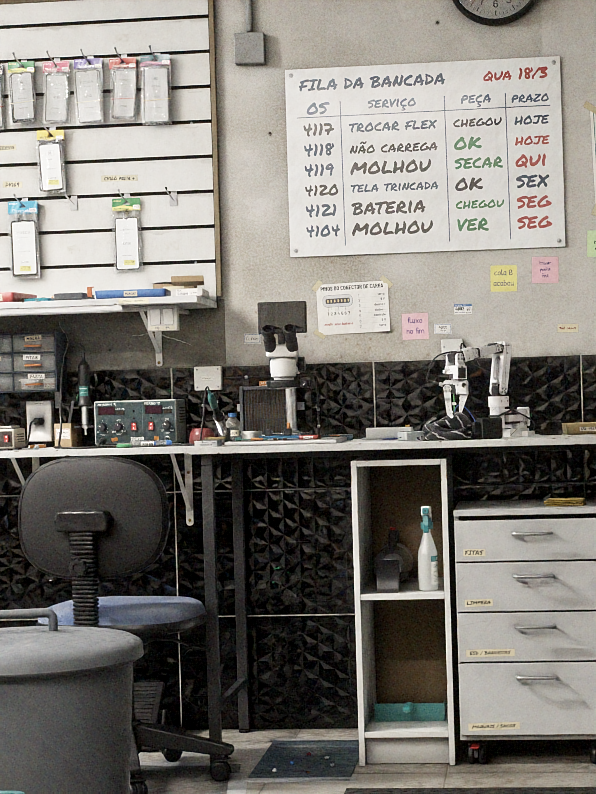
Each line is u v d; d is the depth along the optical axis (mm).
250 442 4836
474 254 5316
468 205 5311
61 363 5383
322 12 5367
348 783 4582
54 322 5460
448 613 4765
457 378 4841
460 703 4750
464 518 5199
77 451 5005
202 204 5390
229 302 5398
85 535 4454
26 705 2949
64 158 5438
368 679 4971
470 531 4747
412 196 5330
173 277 5077
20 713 2948
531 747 4983
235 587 5337
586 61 5279
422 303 5333
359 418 5348
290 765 4817
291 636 5369
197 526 5401
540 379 5287
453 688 4794
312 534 5363
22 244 5426
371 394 5343
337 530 5354
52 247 5442
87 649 2994
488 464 5304
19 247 5428
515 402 5296
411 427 5175
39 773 2959
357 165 5349
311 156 5364
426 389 5326
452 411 4867
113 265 5438
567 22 5285
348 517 5351
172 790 4554
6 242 5458
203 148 5389
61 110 5426
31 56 5449
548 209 5285
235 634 5389
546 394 5285
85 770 2998
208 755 5004
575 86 5283
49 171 5415
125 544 4473
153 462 5417
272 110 5384
